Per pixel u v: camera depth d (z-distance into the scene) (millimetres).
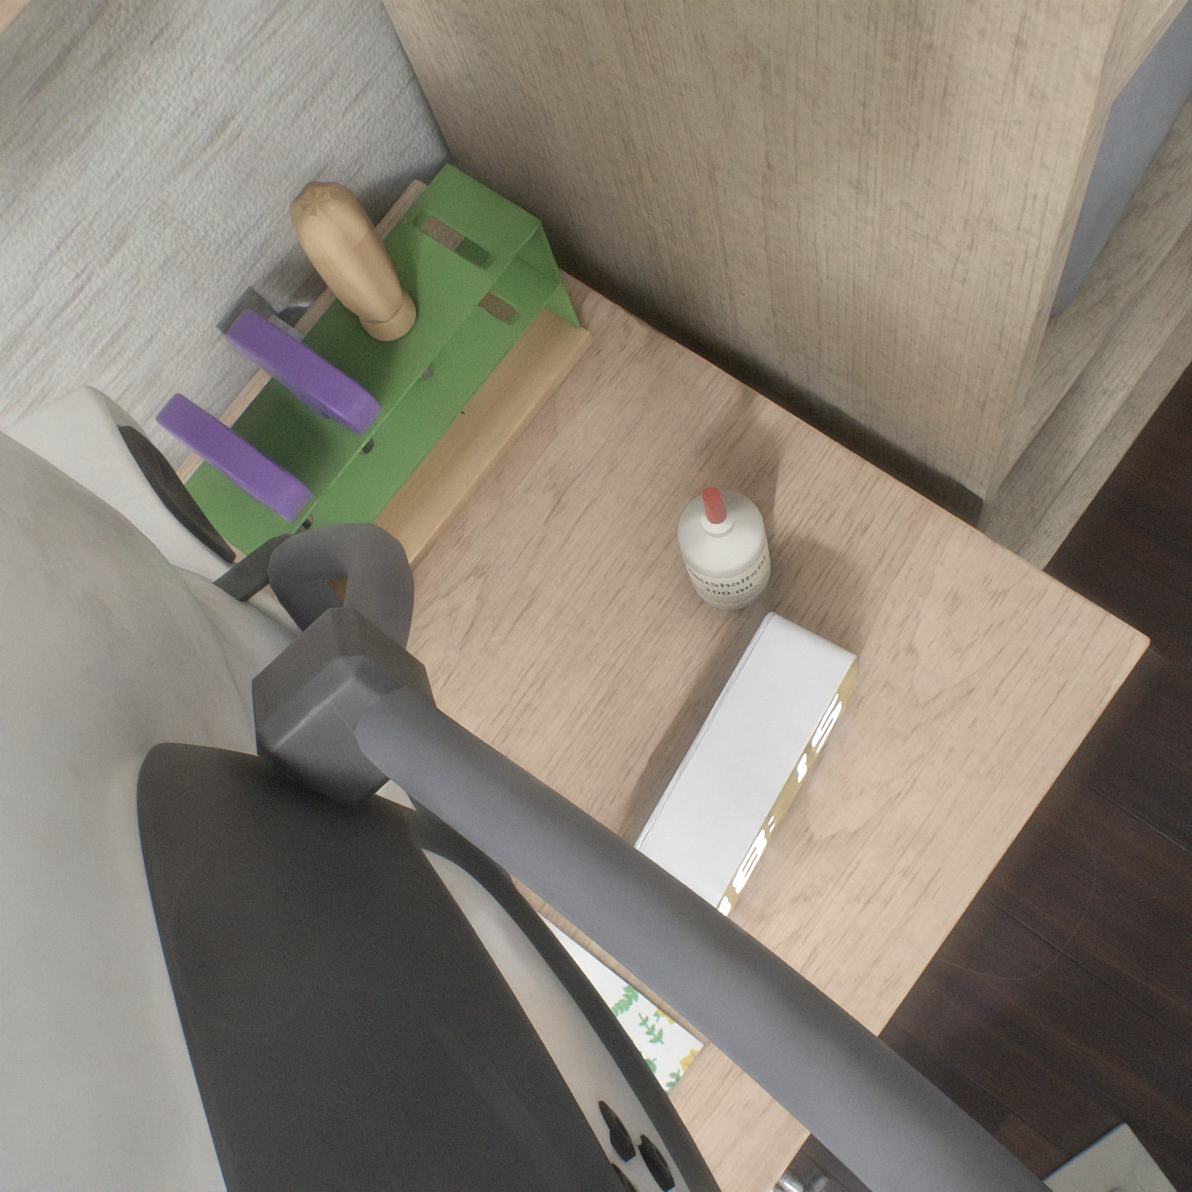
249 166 765
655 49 603
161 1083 100
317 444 687
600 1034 154
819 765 731
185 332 800
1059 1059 1468
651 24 587
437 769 113
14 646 114
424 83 809
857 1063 85
